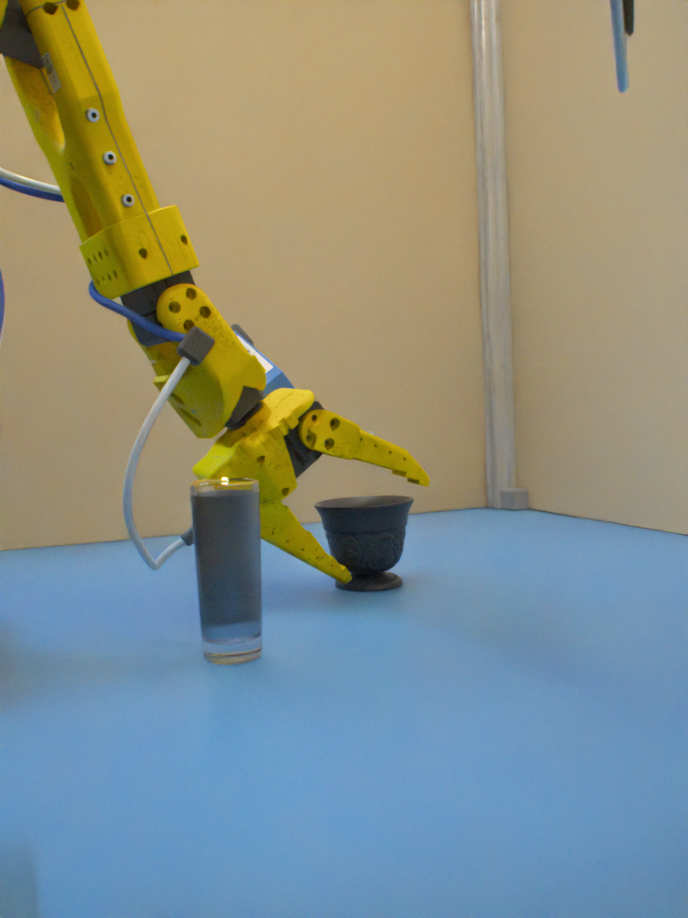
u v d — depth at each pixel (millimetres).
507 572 490
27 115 388
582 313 681
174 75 678
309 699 289
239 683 309
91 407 665
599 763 228
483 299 780
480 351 787
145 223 367
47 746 256
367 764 235
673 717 259
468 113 773
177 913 167
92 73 349
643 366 619
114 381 671
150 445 683
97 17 654
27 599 467
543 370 735
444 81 763
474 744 245
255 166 704
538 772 225
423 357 767
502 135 764
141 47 667
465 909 165
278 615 410
